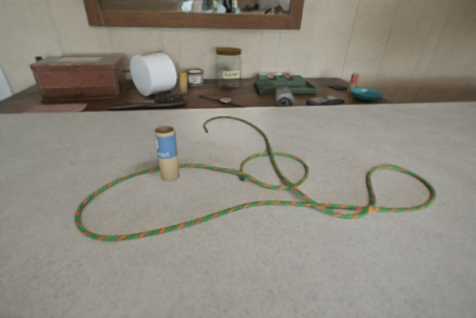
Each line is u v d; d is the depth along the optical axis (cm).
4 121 48.9
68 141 42.2
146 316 18.4
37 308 18.7
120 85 81.4
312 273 21.7
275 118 53.6
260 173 35.1
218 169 35.1
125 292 19.9
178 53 101.9
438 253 23.9
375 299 19.9
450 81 126.4
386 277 21.6
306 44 107.3
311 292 20.3
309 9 100.5
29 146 40.4
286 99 71.6
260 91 87.8
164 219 27.0
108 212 27.7
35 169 34.7
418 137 46.8
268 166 36.7
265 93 88.3
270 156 39.3
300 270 22.0
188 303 19.3
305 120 53.0
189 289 20.2
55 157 37.6
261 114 55.5
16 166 35.2
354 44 110.1
